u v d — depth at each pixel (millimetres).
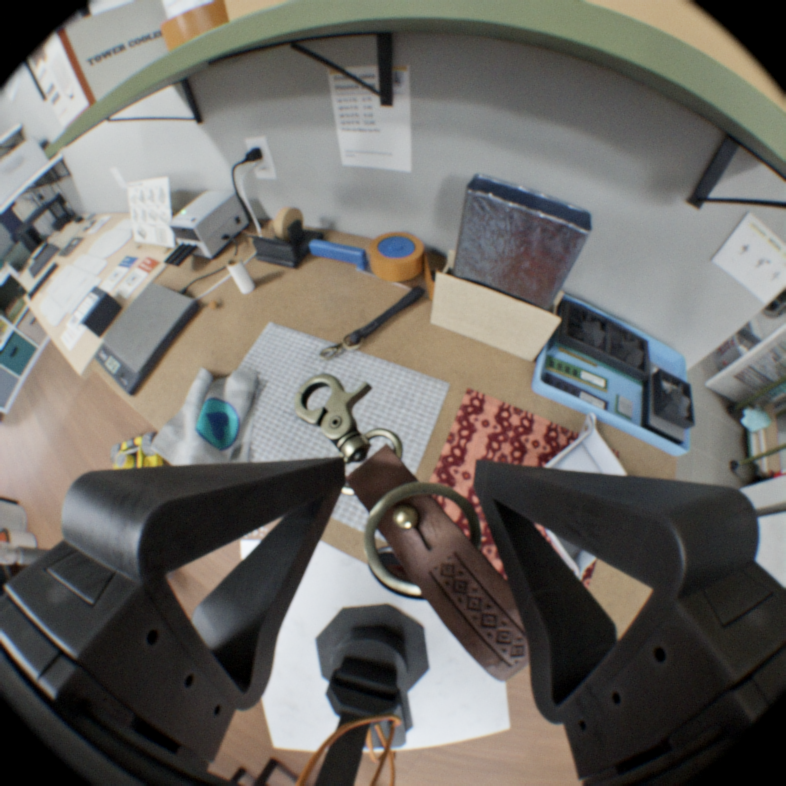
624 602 309
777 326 1153
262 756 603
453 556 74
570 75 210
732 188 189
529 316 408
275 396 472
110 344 512
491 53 228
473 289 416
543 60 209
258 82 354
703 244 287
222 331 541
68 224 1062
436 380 480
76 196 926
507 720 339
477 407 457
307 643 429
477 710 357
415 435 442
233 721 678
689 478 1056
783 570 384
